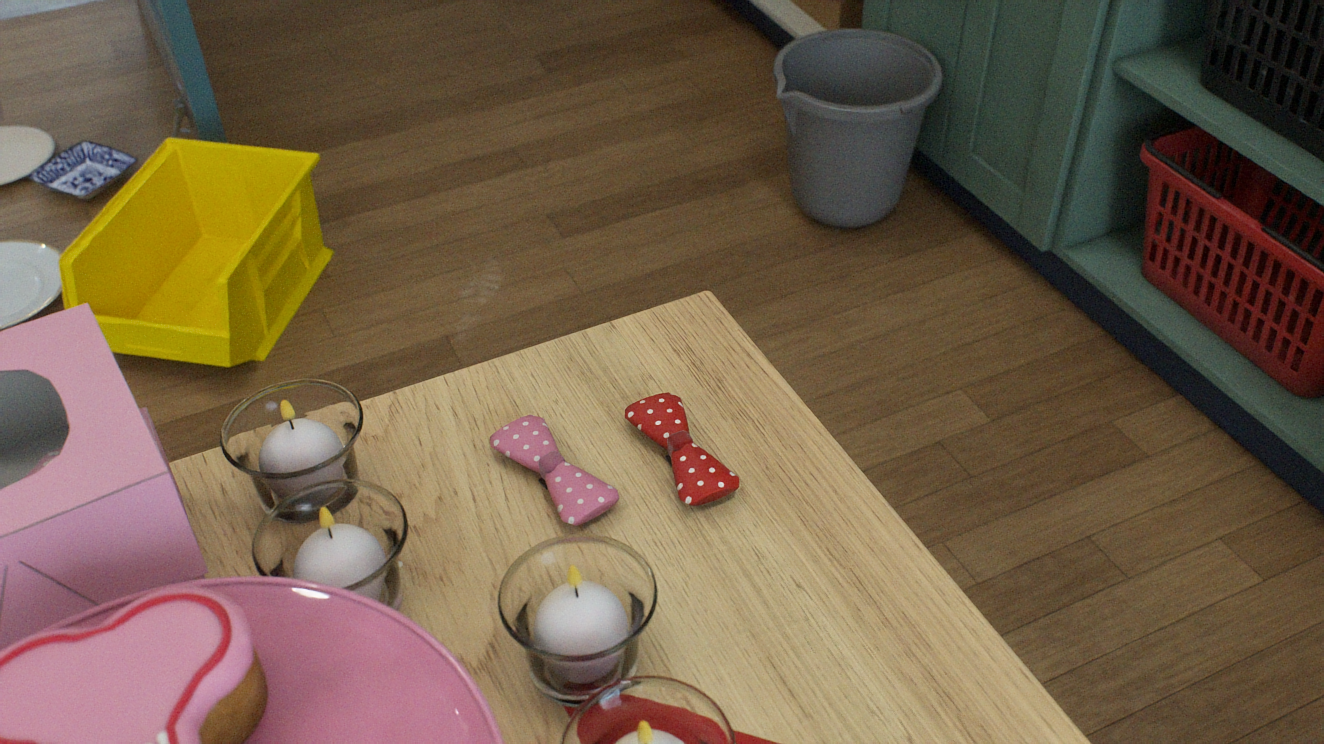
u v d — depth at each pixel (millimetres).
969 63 2163
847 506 791
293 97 2744
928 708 685
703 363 892
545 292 2236
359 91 2759
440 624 730
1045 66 2004
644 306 2203
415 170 2528
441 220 2402
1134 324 2065
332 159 2562
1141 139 2042
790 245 2326
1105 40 1886
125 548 626
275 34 2954
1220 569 1761
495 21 2987
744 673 703
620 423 849
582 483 785
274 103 2726
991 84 2139
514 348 2127
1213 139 1994
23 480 610
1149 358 2058
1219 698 1611
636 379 881
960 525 1826
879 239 2334
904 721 679
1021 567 1768
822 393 2034
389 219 2407
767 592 743
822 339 2131
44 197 2476
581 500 776
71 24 3001
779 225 2372
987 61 2124
